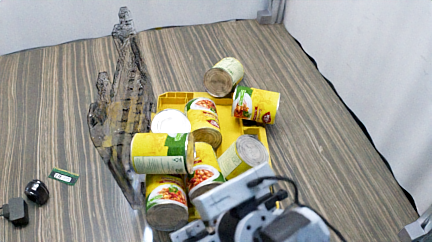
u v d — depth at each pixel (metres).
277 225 0.333
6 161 0.760
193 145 0.691
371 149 0.873
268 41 1.160
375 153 0.864
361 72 0.887
